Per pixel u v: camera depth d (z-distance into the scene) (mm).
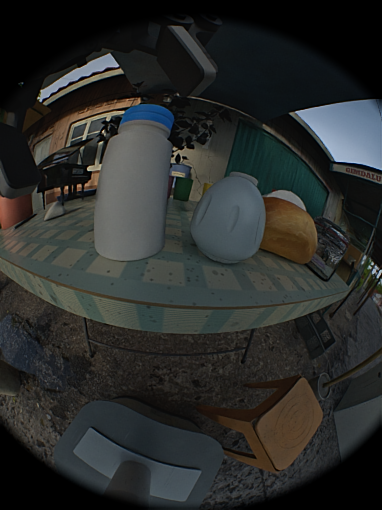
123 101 485
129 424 100
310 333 678
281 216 103
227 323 72
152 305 56
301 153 1072
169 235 126
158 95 544
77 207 178
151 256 87
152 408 261
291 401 115
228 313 65
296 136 860
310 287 105
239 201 66
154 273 73
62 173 118
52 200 1117
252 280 90
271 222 108
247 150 1266
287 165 1338
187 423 193
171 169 1170
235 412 181
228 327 76
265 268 114
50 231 80
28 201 85
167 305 57
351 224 722
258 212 68
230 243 75
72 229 95
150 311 57
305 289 98
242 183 66
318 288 109
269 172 1472
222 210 69
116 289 55
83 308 54
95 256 71
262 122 845
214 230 75
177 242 116
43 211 143
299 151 1057
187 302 60
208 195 76
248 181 68
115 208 57
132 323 63
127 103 533
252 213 67
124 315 58
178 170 1160
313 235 101
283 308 75
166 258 89
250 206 66
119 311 56
